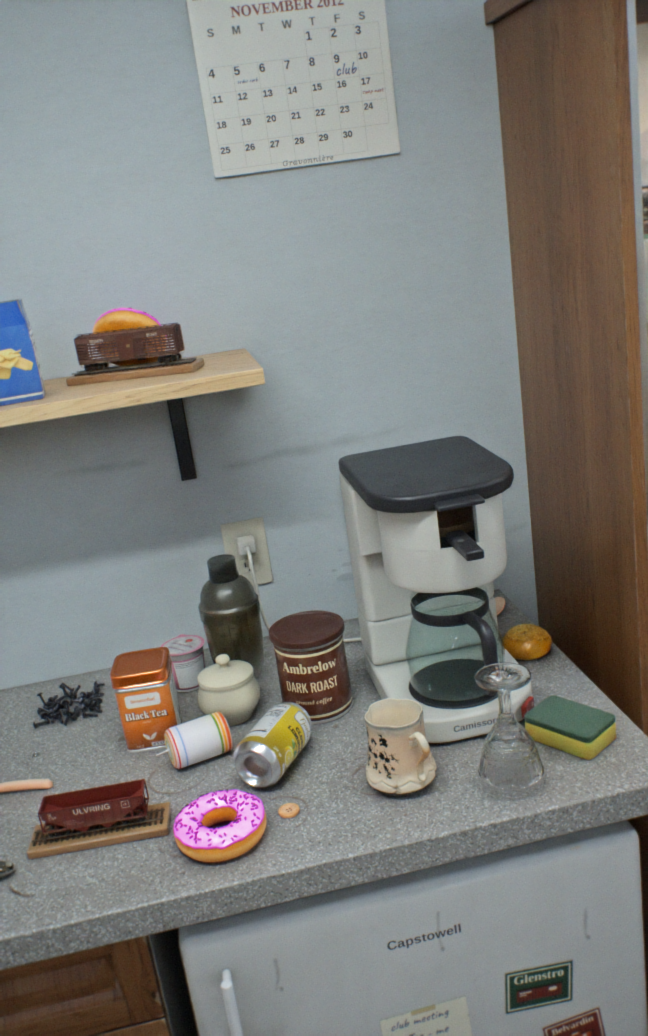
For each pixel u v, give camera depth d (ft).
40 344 4.590
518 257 4.780
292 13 4.390
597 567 4.509
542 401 4.810
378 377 4.936
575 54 3.811
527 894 3.562
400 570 3.806
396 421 5.017
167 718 4.169
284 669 4.198
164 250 4.580
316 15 4.410
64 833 3.581
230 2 4.331
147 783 3.952
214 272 4.649
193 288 4.651
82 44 4.285
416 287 4.849
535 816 3.435
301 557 5.121
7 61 4.249
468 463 3.931
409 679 4.233
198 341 4.722
